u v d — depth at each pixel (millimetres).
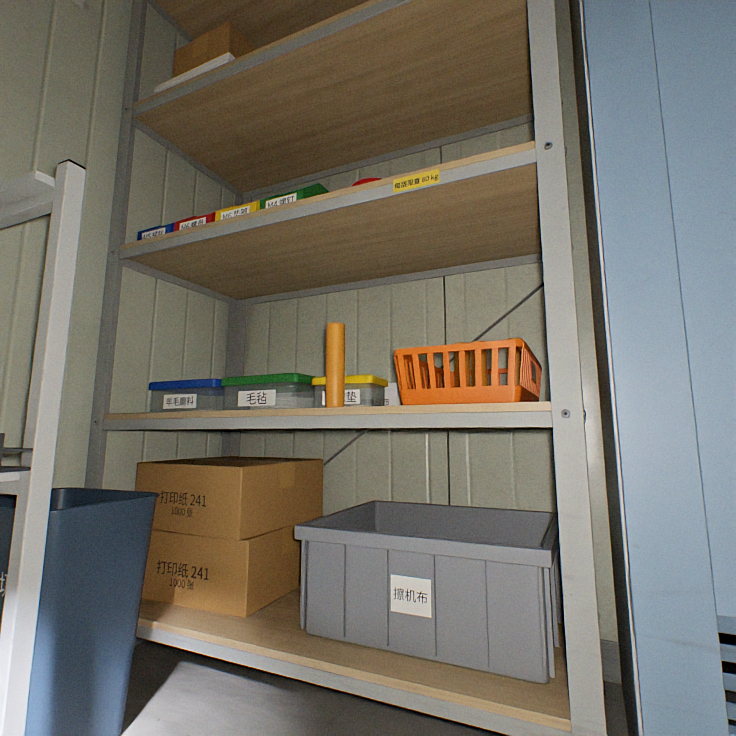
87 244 944
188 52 1043
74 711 618
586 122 619
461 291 1066
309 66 893
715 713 414
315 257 996
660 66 511
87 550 637
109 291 941
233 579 801
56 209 582
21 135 842
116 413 979
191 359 1177
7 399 795
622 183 510
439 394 666
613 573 820
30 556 519
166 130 1081
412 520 949
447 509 922
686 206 481
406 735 688
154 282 1089
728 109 477
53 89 901
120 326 1001
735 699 459
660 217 490
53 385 553
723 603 422
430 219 819
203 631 731
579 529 524
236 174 1268
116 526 679
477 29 813
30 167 853
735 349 446
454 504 1002
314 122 1056
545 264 582
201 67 974
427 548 643
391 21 796
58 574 602
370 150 1162
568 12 1054
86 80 965
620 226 505
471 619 616
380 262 1027
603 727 488
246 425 749
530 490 942
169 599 847
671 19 514
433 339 1077
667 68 508
